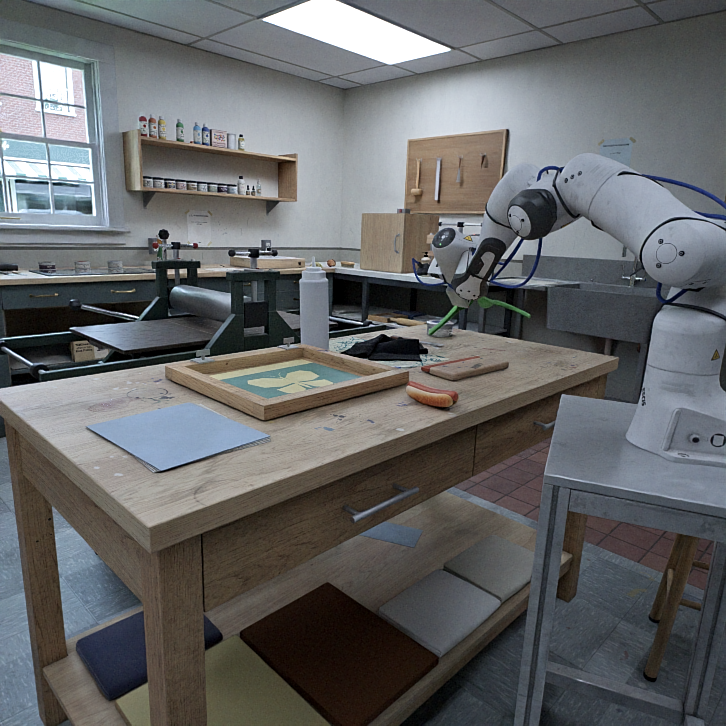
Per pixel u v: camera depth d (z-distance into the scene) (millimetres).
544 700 1473
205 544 758
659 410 940
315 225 5149
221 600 796
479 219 4306
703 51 3150
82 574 1926
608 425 1077
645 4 3004
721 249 831
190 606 758
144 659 1292
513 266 4160
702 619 1233
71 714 1173
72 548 2076
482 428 1237
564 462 893
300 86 4748
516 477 2820
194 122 4143
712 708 1467
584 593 1922
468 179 4294
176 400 1145
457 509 2100
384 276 4170
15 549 2056
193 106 4115
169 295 2045
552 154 3836
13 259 3478
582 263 3779
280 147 4720
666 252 838
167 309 2048
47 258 3613
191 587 753
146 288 3444
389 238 4216
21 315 3543
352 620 1456
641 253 891
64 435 939
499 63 4013
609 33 3456
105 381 1261
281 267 4245
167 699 760
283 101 4656
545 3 3046
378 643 1378
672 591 1505
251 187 4592
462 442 1187
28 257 3535
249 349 1747
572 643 1683
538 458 3070
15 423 1048
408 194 4719
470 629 1439
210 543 763
